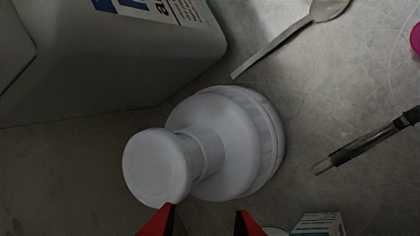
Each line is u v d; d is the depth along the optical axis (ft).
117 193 1.368
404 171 1.017
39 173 1.176
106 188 1.341
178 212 1.441
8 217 1.043
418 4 0.948
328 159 1.082
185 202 1.417
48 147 1.245
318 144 1.124
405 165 1.013
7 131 1.165
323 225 1.034
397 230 1.047
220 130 1.032
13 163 1.129
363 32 1.019
